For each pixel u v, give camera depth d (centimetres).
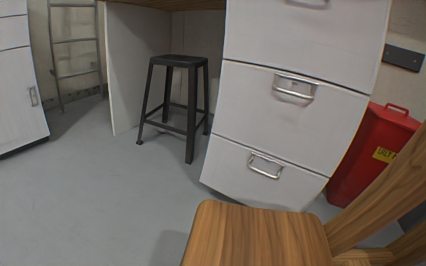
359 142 32.0
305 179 30.9
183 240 42.1
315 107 26.9
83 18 133.6
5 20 52.9
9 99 64.7
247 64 36.4
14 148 71.2
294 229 17.9
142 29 89.6
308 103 27.9
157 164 76.1
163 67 113.5
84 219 48.3
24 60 65.6
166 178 67.8
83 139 94.3
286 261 13.5
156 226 47.2
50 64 125.6
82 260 34.7
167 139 95.4
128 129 105.1
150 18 91.3
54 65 112.6
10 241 34.1
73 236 41.7
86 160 77.5
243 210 24.2
